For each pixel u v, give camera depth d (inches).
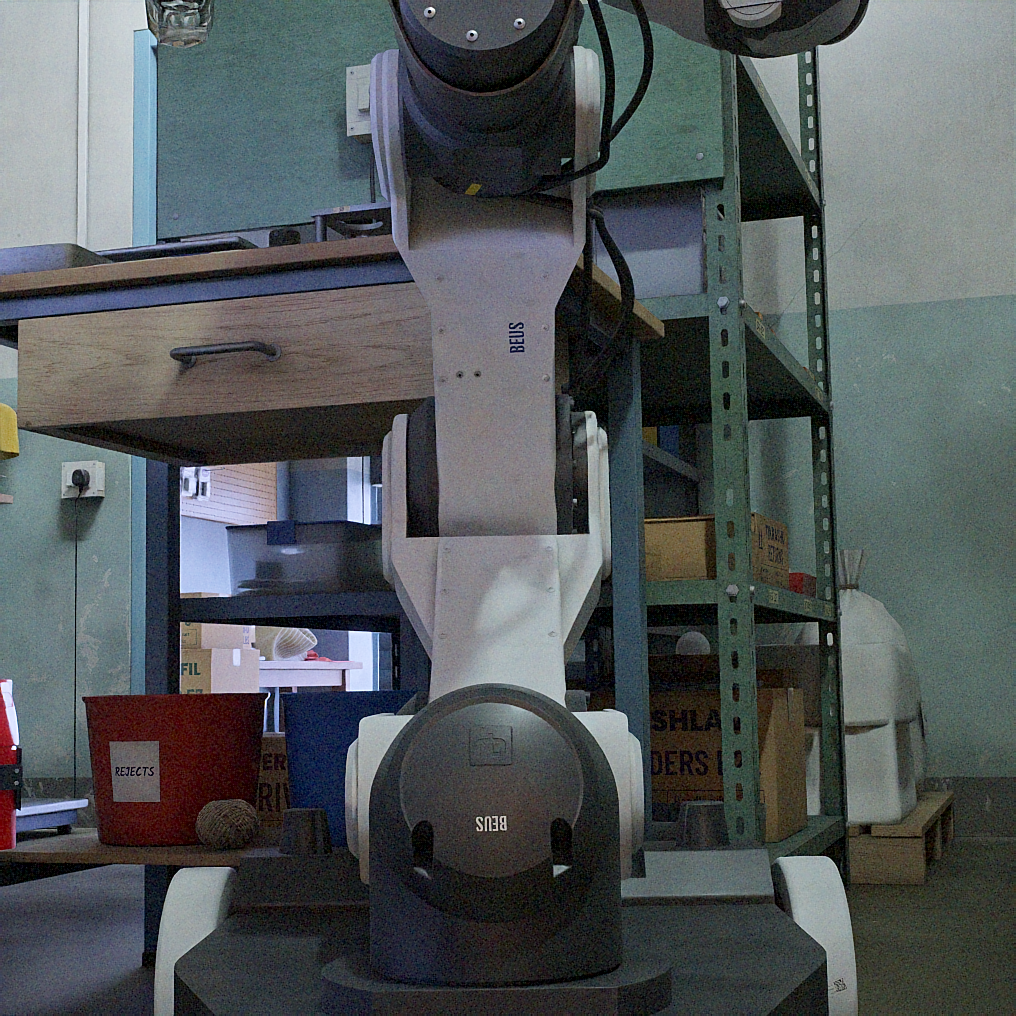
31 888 120.49
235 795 76.67
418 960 37.59
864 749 115.70
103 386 69.51
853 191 153.65
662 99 84.23
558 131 50.39
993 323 148.71
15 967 86.42
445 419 56.78
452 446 57.00
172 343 68.69
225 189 91.48
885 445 150.65
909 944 88.48
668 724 98.18
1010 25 150.65
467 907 37.02
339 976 38.80
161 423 73.50
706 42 56.42
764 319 155.12
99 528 174.82
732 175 83.42
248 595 93.58
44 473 177.50
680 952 46.13
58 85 181.44
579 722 40.09
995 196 149.67
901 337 151.09
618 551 80.43
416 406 70.22
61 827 164.43
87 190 178.97
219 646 201.62
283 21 91.33
